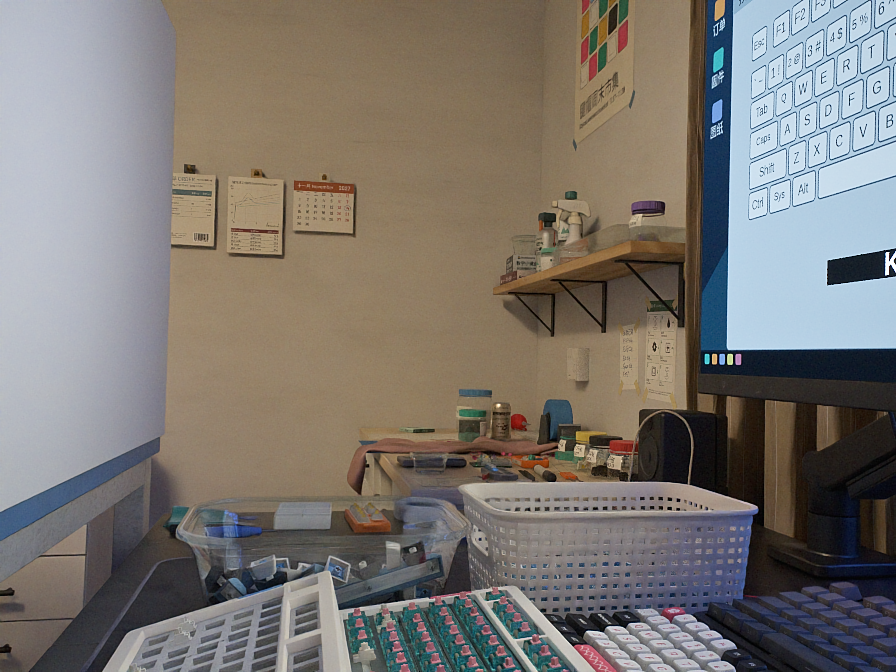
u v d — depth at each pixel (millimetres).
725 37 846
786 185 732
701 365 874
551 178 2591
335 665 424
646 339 1849
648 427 1202
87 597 1952
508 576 638
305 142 2576
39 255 723
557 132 2544
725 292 830
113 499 1060
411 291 2625
